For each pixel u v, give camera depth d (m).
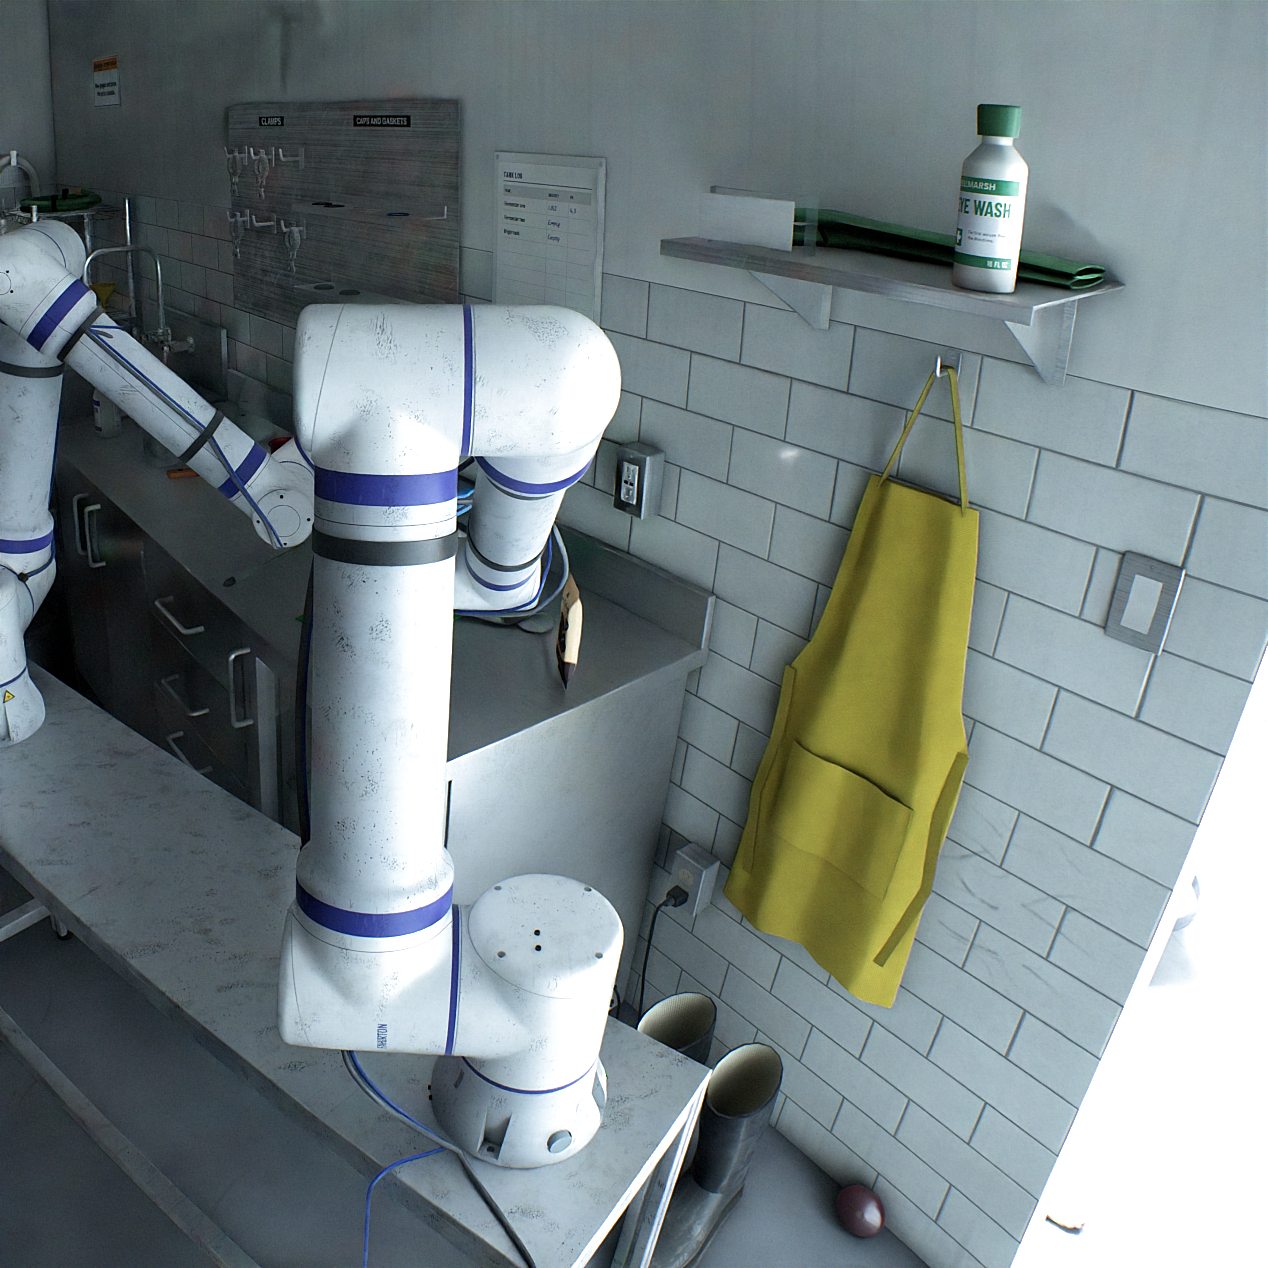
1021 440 1.118
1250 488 0.885
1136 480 0.991
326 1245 1.459
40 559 1.845
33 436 1.756
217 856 1.439
